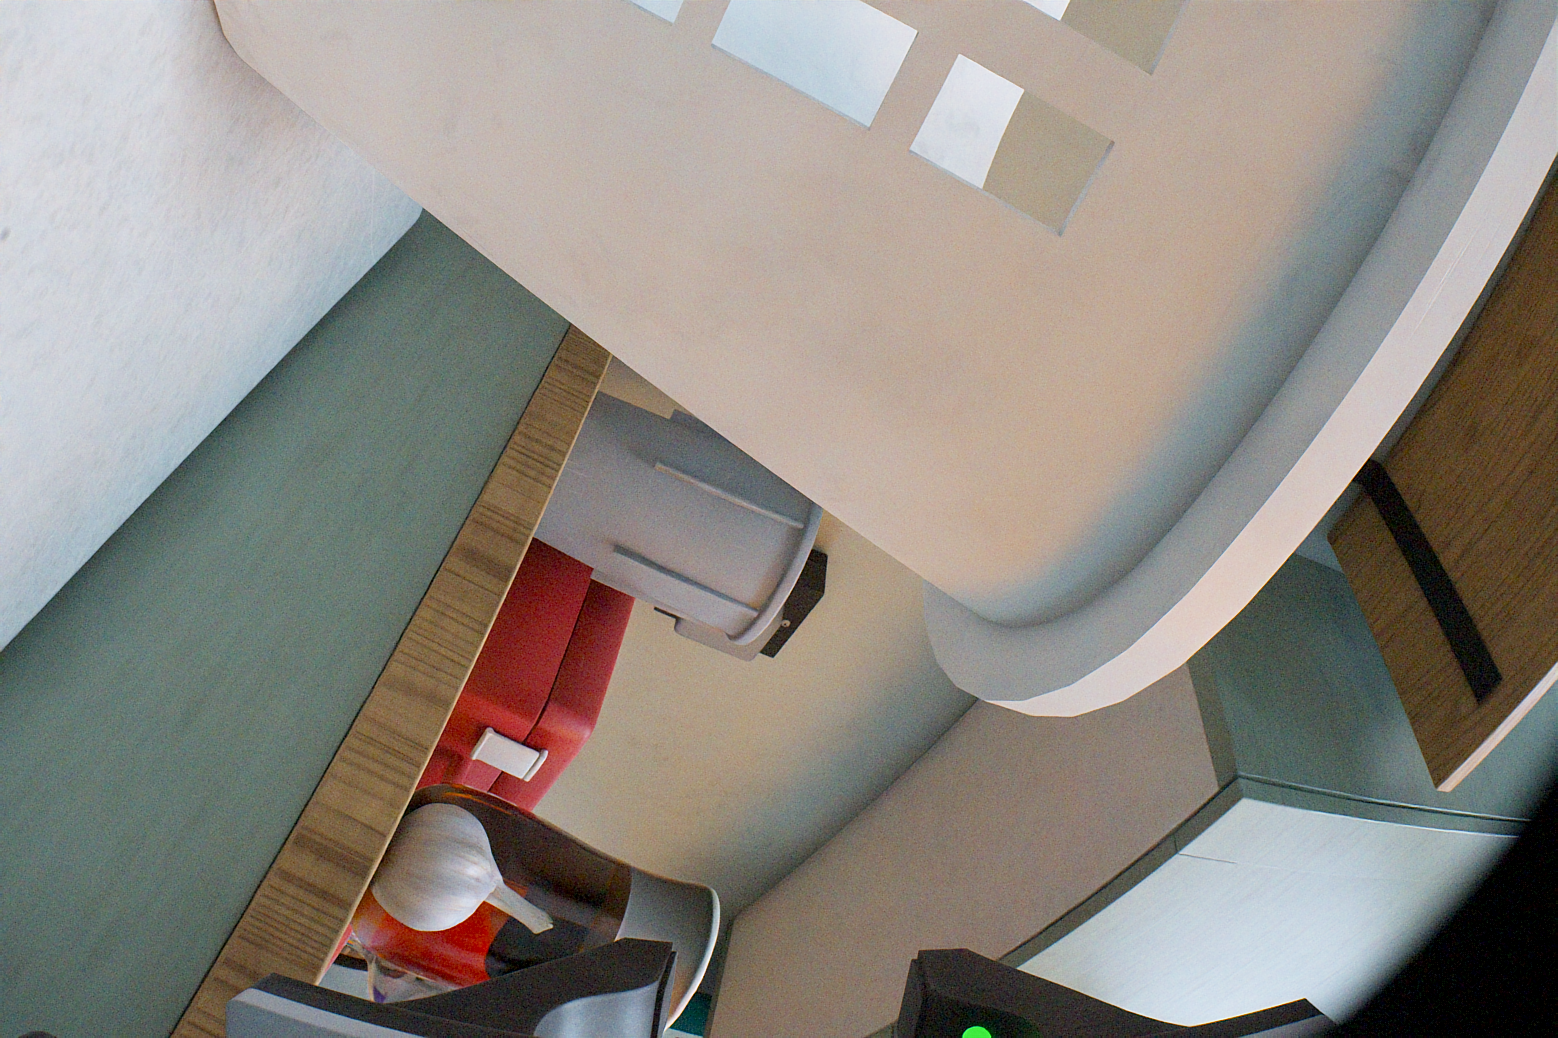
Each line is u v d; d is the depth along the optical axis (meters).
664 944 0.135
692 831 0.941
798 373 0.212
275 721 0.321
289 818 0.286
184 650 0.331
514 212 0.234
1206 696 0.513
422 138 0.237
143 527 0.375
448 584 0.412
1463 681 0.438
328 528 0.419
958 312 0.192
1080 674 0.187
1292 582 0.654
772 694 0.856
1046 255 0.183
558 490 0.580
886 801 0.847
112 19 0.220
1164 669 0.177
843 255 0.198
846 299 0.200
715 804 0.920
